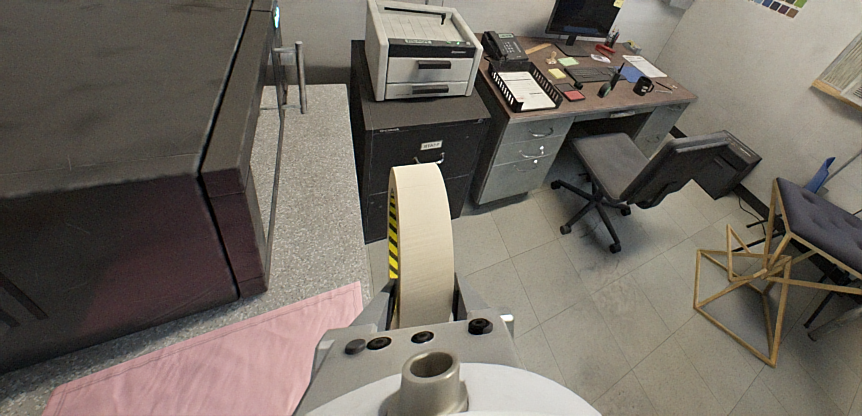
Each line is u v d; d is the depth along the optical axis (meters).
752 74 2.498
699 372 1.396
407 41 1.087
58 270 0.297
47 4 0.416
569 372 1.246
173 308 0.390
